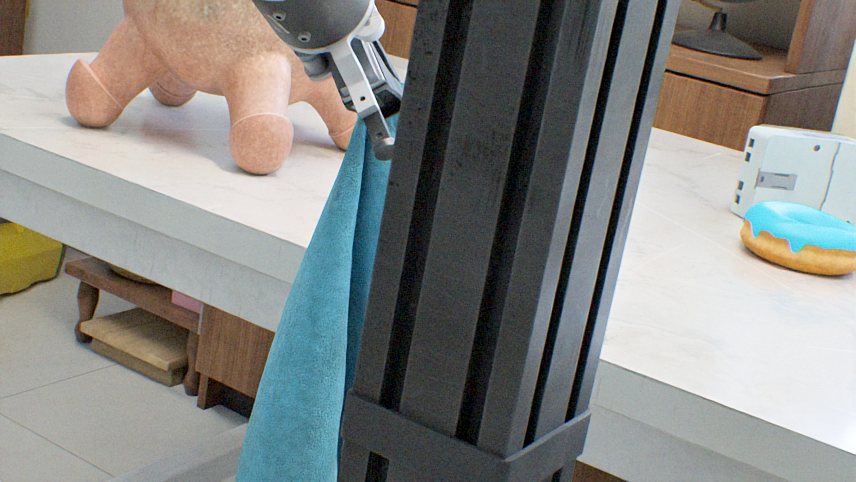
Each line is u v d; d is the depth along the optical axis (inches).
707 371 28.88
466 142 15.69
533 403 16.78
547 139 15.10
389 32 74.72
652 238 39.13
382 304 16.74
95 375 90.97
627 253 37.04
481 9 15.30
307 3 24.80
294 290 31.31
